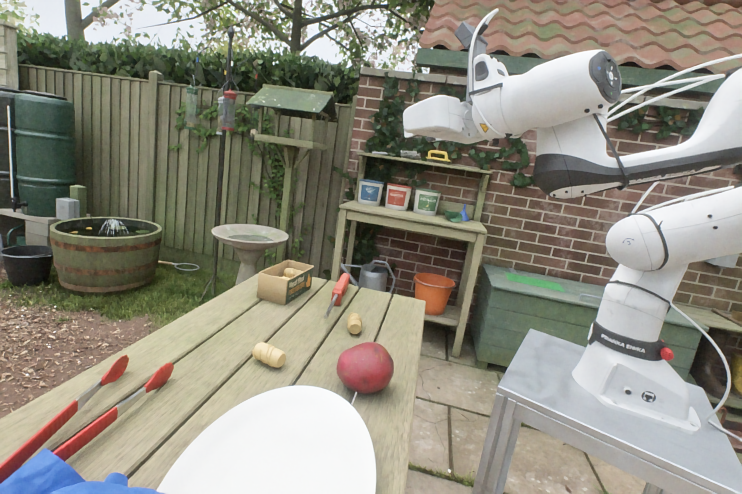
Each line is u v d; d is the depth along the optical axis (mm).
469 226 2208
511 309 2128
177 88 2919
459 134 650
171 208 3114
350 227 2751
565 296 2099
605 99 461
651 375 713
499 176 2496
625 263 682
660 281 735
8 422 405
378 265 2776
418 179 2610
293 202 2881
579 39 2716
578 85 460
